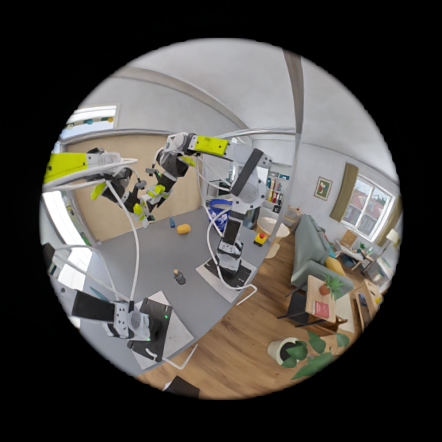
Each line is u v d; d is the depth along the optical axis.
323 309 0.216
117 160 0.105
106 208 0.336
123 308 0.062
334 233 1.320
